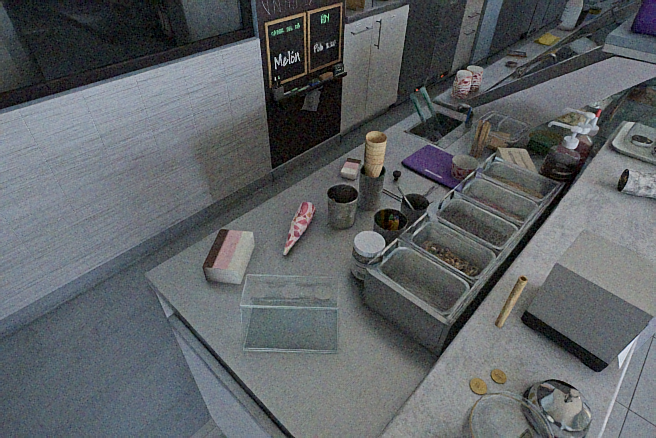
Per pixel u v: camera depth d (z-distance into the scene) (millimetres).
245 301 878
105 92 1639
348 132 3235
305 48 2339
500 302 691
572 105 1298
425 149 1344
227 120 2172
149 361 1719
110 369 1689
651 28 1121
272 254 986
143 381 1652
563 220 856
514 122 1392
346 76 2774
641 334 1514
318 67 2496
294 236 988
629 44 1120
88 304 1937
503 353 618
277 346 797
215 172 2282
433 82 3820
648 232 831
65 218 1761
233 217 2432
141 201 2009
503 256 834
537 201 985
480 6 3776
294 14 2177
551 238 814
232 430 1206
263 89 2258
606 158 1045
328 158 2941
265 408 721
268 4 2025
